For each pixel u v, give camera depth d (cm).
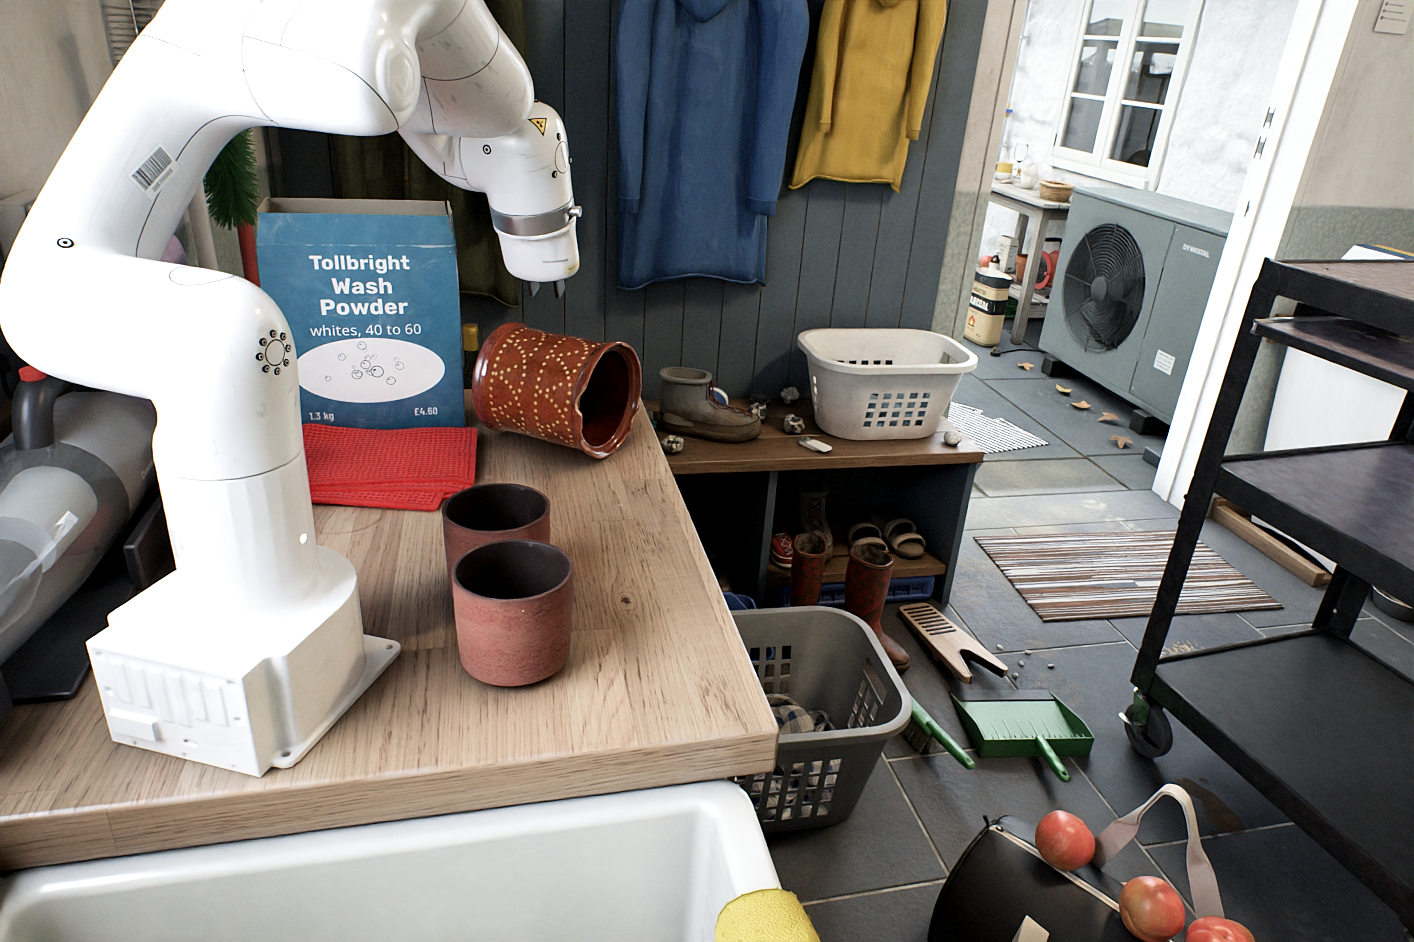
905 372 213.8
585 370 92.4
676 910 65.2
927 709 206.7
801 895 159.1
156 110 56.7
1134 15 461.4
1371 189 269.6
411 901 58.8
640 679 66.3
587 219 215.2
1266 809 187.3
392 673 64.7
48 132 94.9
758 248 225.1
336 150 185.9
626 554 81.8
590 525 86.0
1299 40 260.4
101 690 54.9
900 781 185.8
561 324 224.4
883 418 222.8
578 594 75.5
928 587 245.0
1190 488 178.7
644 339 231.5
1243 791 191.4
